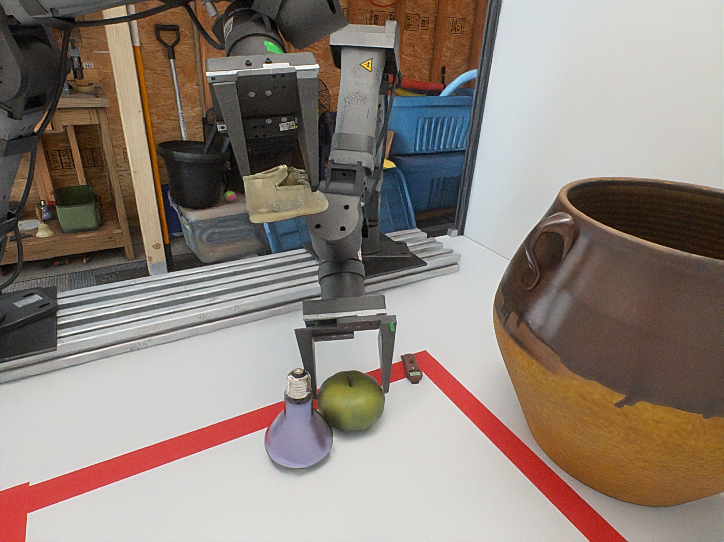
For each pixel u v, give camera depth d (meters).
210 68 0.409
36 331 0.648
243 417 0.588
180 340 0.723
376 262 0.900
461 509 0.489
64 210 2.451
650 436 0.391
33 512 0.461
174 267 2.658
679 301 0.368
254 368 0.673
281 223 2.456
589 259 0.417
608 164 0.809
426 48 3.802
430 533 0.464
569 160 0.873
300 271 0.862
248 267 0.866
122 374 0.647
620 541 0.467
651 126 0.736
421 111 3.292
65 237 2.489
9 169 0.545
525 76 0.922
